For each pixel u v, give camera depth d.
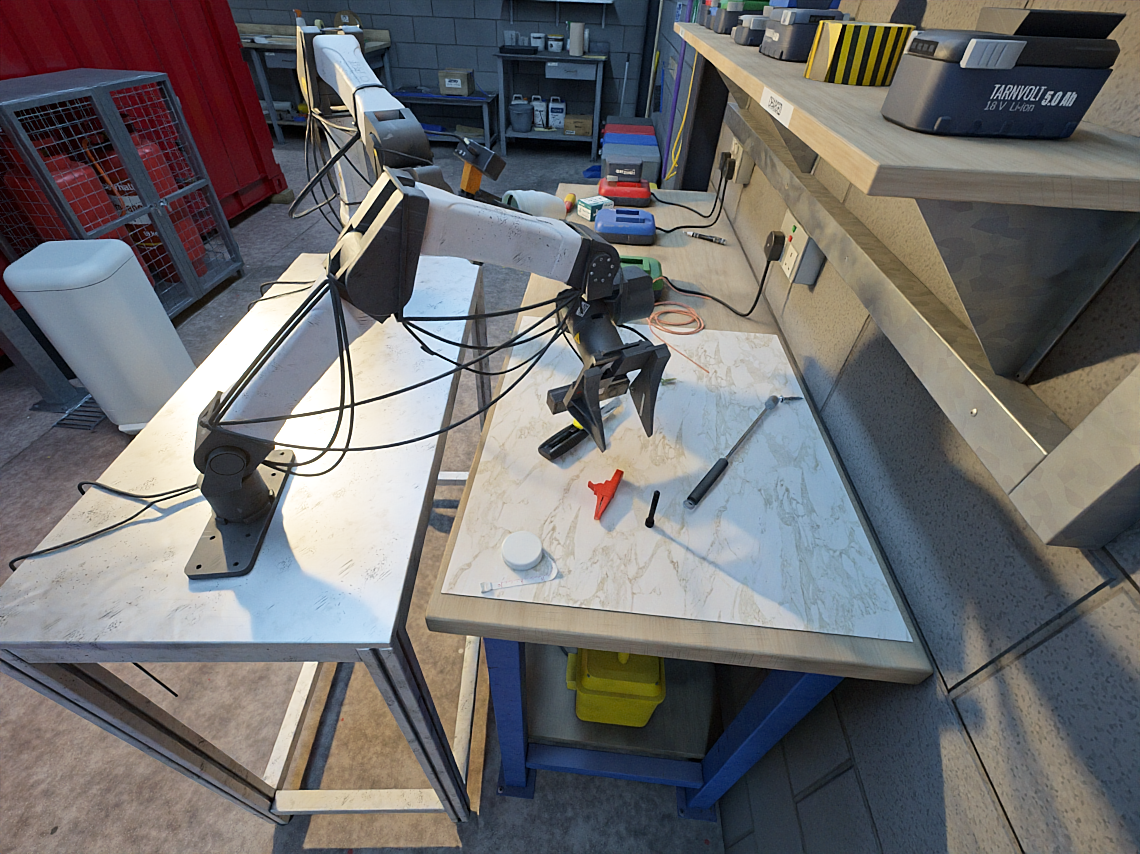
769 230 1.169
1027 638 0.428
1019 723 0.429
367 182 0.846
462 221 0.496
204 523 0.618
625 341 0.998
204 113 3.268
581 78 4.908
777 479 0.728
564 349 0.970
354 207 0.937
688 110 1.774
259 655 0.536
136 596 0.544
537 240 0.544
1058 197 0.292
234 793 0.921
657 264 1.151
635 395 0.674
